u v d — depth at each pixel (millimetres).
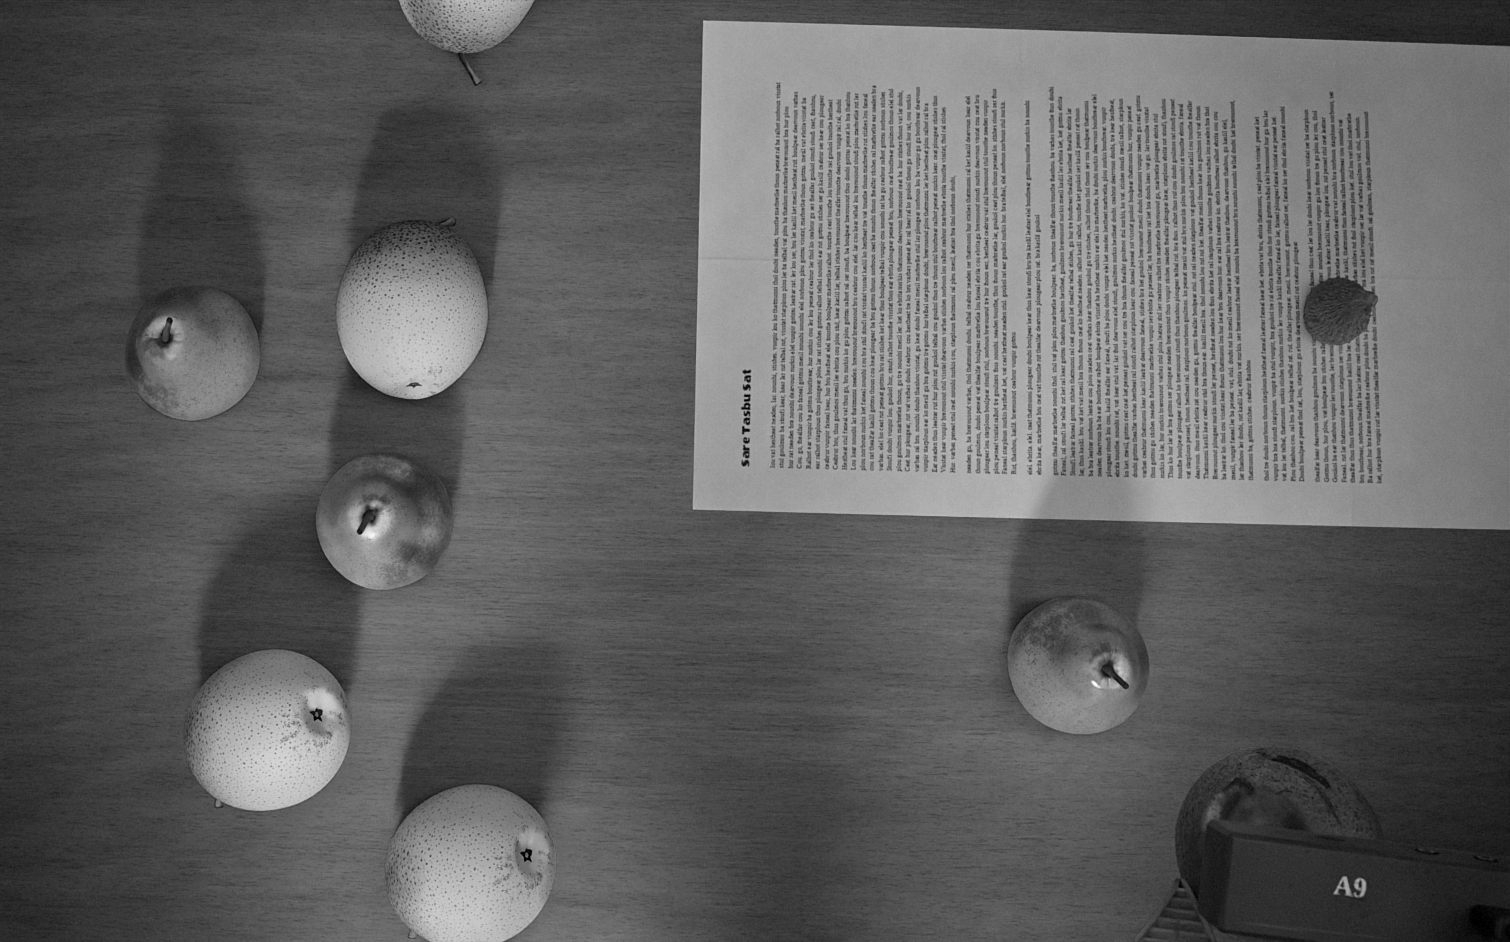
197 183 965
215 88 973
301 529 936
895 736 916
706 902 905
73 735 921
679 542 933
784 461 938
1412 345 944
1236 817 660
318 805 914
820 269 953
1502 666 918
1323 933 539
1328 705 916
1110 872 904
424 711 921
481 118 968
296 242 959
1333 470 934
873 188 960
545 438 942
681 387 945
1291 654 920
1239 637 922
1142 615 924
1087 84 967
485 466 940
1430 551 927
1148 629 923
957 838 908
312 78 973
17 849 912
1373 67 967
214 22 978
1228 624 923
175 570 933
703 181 961
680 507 935
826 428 940
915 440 939
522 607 928
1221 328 946
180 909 907
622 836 910
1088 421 940
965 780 912
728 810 911
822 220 958
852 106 967
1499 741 912
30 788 917
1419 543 928
